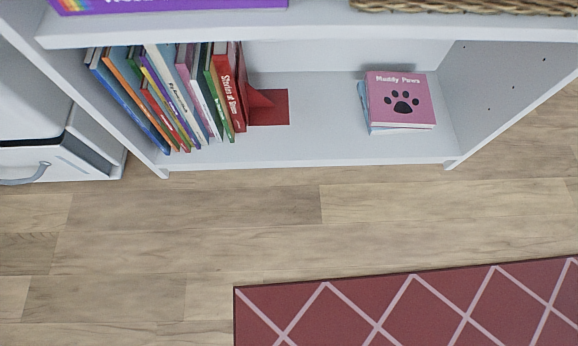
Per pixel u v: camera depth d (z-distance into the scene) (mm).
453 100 628
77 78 360
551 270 583
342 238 611
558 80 378
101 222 616
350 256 597
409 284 570
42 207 626
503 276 578
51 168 545
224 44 420
